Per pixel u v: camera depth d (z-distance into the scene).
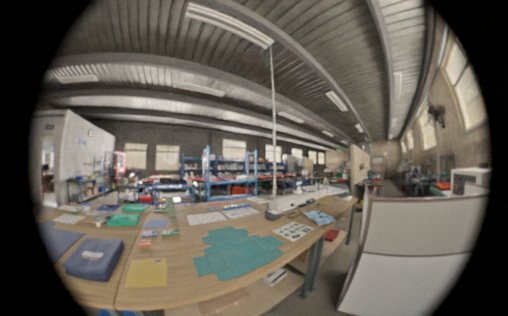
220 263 0.498
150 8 0.654
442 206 0.214
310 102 4.413
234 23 1.010
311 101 4.362
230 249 0.632
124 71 1.723
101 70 1.232
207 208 1.366
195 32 1.474
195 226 0.886
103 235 0.365
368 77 2.353
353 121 5.759
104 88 1.835
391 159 7.829
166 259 0.435
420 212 0.323
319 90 3.534
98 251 0.207
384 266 0.399
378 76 2.167
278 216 1.130
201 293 0.294
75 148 1.365
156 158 5.821
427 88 1.251
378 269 0.420
